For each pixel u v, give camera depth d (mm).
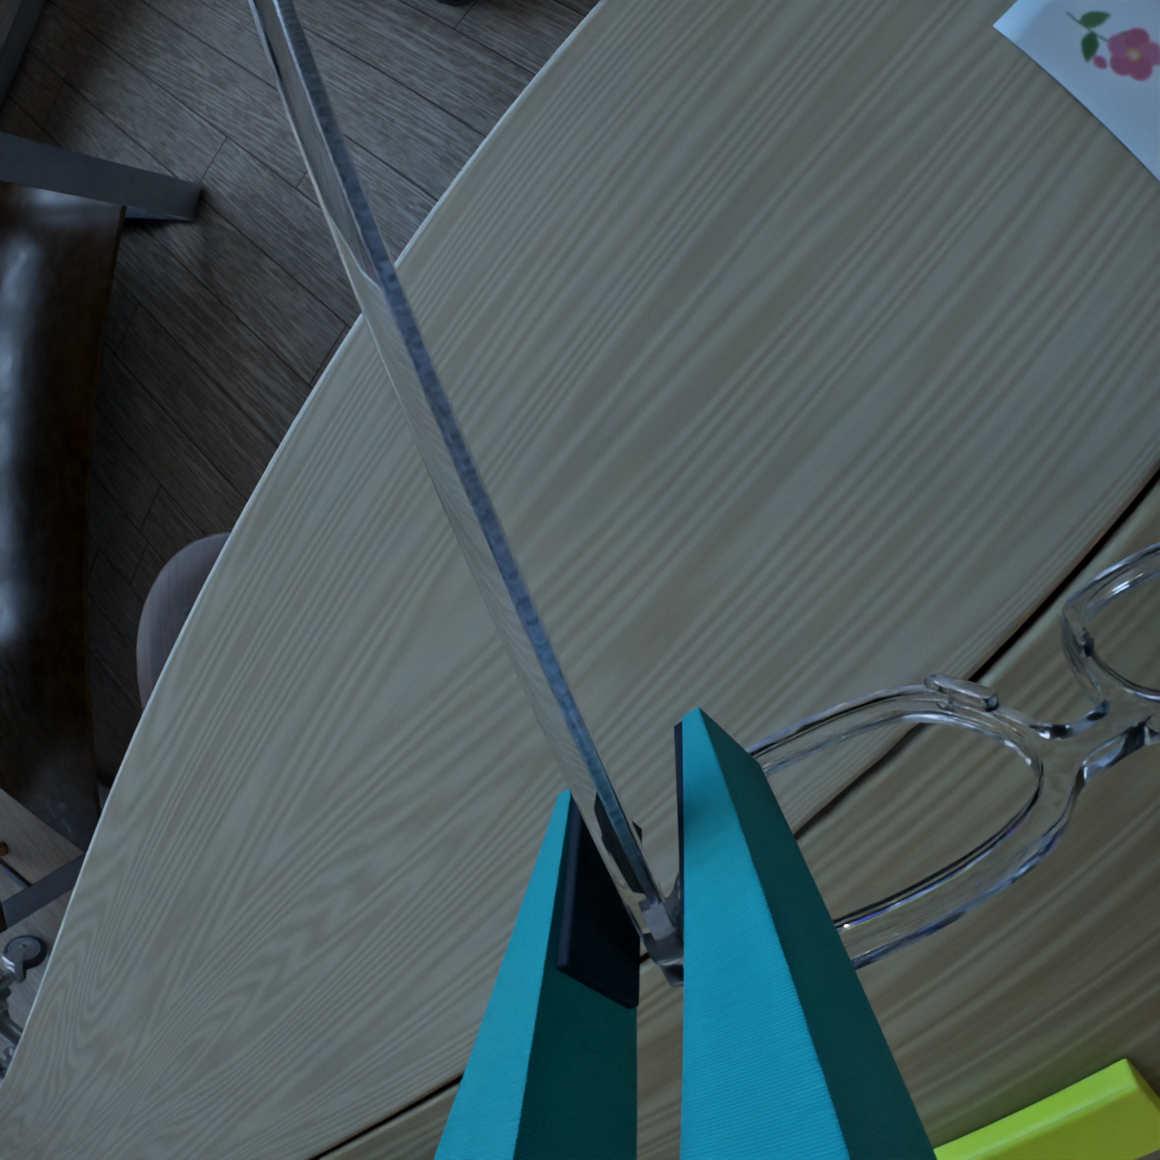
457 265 174
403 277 179
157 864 256
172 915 261
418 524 191
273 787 225
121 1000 296
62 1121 375
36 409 1014
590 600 182
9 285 993
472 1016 222
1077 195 131
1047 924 164
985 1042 174
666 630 178
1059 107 127
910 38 133
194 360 1090
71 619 1071
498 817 202
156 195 941
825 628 167
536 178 165
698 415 166
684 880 80
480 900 210
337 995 240
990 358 145
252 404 1071
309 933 236
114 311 1127
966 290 143
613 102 156
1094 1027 164
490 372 177
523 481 180
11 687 1177
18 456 1048
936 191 140
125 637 1257
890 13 133
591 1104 75
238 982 257
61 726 1141
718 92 149
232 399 1081
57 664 1108
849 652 166
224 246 1036
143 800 249
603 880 101
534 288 170
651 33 149
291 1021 253
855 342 153
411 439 187
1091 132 126
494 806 201
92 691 1324
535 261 169
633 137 156
